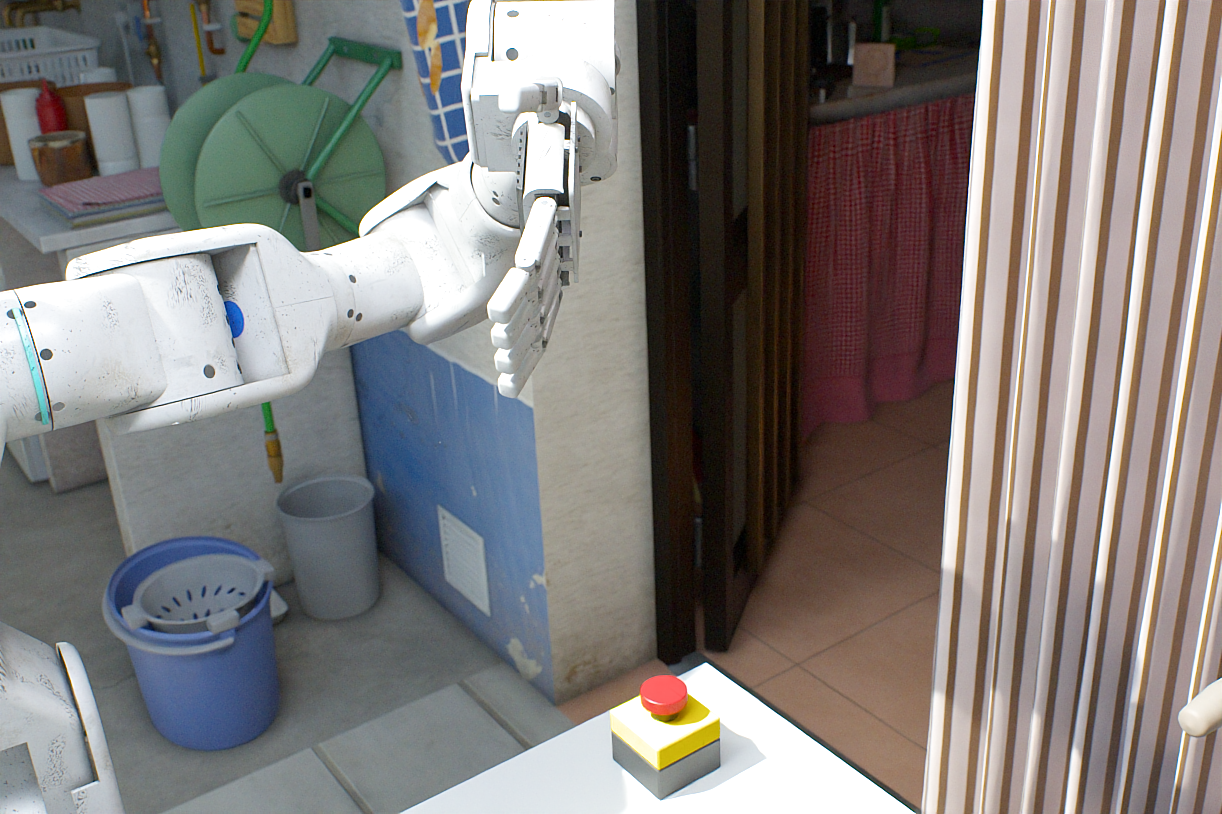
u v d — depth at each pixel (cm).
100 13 355.3
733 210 225.5
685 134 204.3
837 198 317.8
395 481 267.8
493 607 243.9
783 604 261.0
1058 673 122.8
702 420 225.7
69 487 321.0
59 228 228.8
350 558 257.4
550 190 69.2
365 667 246.7
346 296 104.7
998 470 123.9
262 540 269.1
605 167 90.2
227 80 218.5
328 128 212.9
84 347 86.1
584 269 205.8
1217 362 100.3
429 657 248.9
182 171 218.7
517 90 60.1
